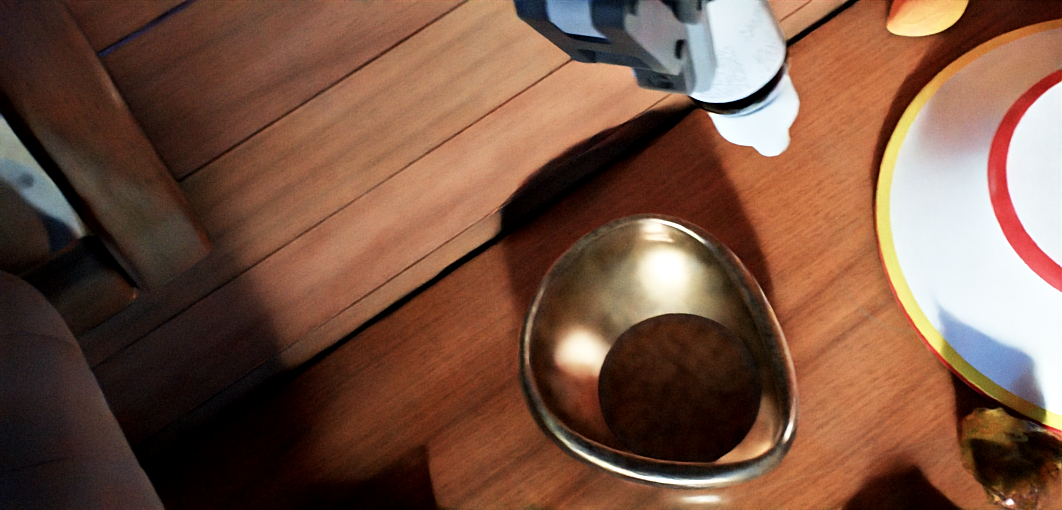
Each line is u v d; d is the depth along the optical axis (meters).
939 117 0.784
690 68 0.421
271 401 0.767
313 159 0.636
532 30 0.662
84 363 0.473
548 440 0.749
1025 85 0.760
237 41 0.548
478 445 0.750
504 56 0.665
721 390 0.746
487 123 0.701
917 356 0.752
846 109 0.807
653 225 0.741
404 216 0.722
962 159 0.756
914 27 0.816
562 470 0.742
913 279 0.757
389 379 0.767
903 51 0.818
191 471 0.756
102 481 0.435
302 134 0.618
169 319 0.667
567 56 0.698
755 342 0.749
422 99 0.651
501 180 0.753
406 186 0.701
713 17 0.421
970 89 0.786
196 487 0.752
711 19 0.421
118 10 0.501
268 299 0.705
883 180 0.782
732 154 0.802
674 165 0.802
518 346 0.769
